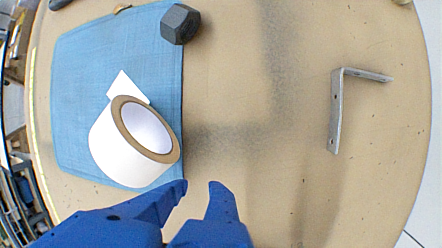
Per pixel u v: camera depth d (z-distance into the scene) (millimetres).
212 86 184
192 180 197
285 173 189
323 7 165
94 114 195
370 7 156
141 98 187
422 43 149
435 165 148
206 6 175
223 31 177
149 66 183
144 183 133
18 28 832
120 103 128
